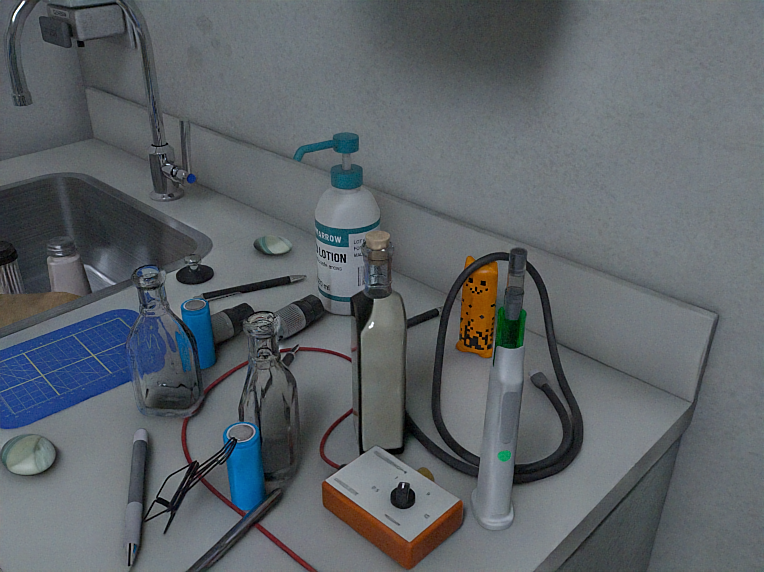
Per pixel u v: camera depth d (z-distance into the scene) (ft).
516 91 2.289
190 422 2.115
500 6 2.220
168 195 3.531
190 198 3.566
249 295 2.751
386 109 2.702
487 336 2.361
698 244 2.054
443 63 2.446
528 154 2.341
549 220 2.376
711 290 2.076
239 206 3.482
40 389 2.233
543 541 1.742
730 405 2.161
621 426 2.106
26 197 3.741
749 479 2.204
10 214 3.706
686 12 1.856
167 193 3.531
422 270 2.807
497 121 2.379
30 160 4.033
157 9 3.510
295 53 2.938
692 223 2.045
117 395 2.222
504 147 2.396
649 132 2.037
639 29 1.954
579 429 2.055
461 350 2.425
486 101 2.381
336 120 2.911
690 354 2.142
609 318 2.294
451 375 2.318
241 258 3.014
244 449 1.730
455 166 2.570
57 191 3.833
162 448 2.019
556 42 2.135
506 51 2.262
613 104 2.082
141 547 1.721
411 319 2.554
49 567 1.669
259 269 2.931
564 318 2.416
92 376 2.292
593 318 2.336
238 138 3.423
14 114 4.110
